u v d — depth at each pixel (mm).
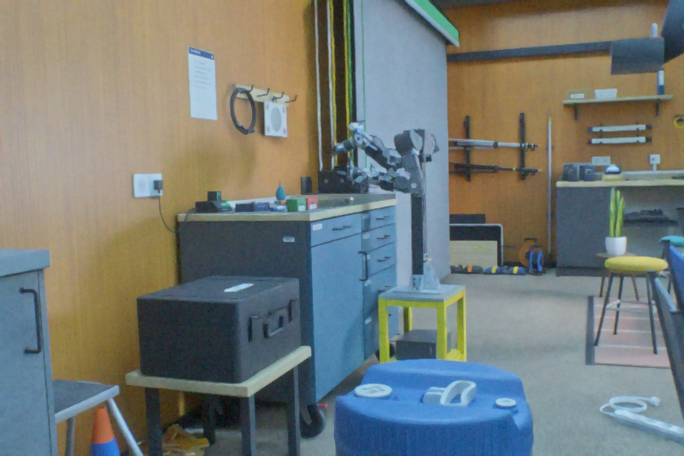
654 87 6557
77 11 2214
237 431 2765
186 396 2830
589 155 6823
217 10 3056
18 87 1985
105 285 2354
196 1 2892
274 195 3619
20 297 1374
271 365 2293
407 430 1042
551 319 4645
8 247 1954
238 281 2471
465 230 7114
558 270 6458
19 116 1990
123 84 2441
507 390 1234
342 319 2872
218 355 2100
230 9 3167
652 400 2899
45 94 2086
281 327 2344
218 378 2107
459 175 7300
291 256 2579
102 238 2339
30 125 2030
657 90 6459
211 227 2689
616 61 1950
